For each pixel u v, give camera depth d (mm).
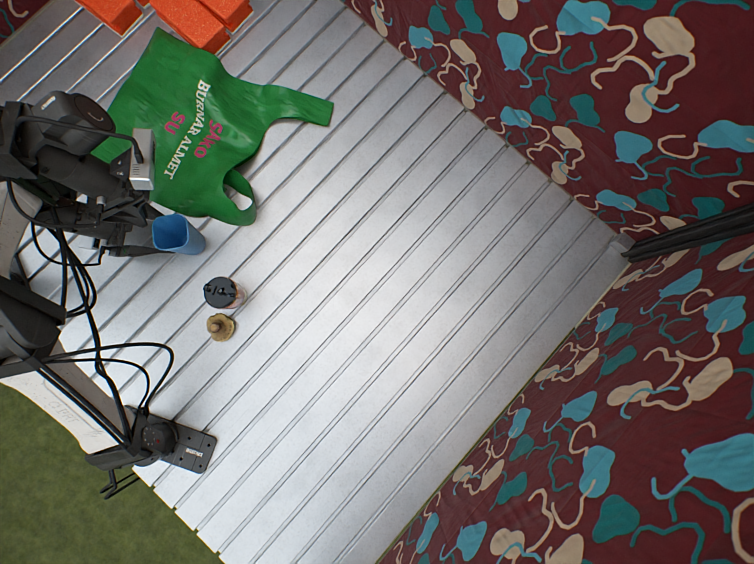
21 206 584
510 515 539
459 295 822
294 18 892
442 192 847
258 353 808
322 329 813
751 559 286
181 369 815
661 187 661
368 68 879
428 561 622
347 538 768
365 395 799
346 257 831
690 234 654
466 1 649
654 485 392
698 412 414
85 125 508
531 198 848
